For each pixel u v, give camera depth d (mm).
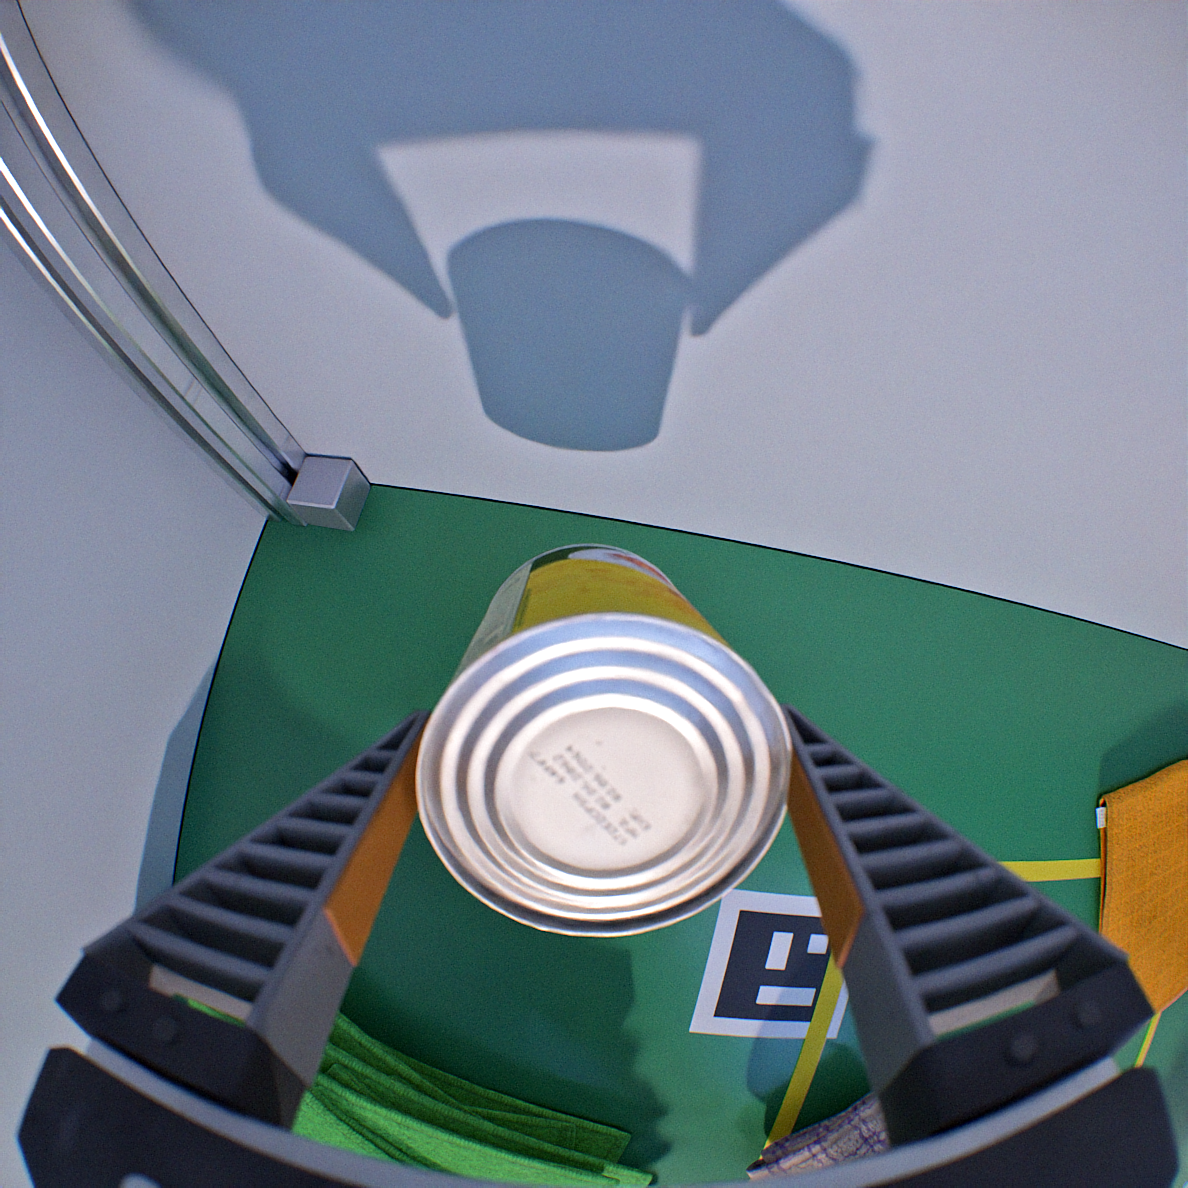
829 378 207
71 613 212
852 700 325
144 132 110
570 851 118
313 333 236
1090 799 288
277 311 221
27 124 68
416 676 341
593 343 221
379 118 126
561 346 226
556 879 119
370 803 100
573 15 90
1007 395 180
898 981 56
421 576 362
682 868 120
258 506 357
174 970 62
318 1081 199
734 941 283
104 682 241
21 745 176
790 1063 253
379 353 247
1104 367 143
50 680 199
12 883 154
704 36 91
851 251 148
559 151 137
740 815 118
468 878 117
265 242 178
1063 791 293
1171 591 252
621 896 120
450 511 376
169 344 217
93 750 232
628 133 127
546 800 115
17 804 169
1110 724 303
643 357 223
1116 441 172
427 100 120
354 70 106
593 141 132
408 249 183
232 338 242
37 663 189
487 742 111
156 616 282
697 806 117
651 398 248
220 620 347
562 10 89
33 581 183
